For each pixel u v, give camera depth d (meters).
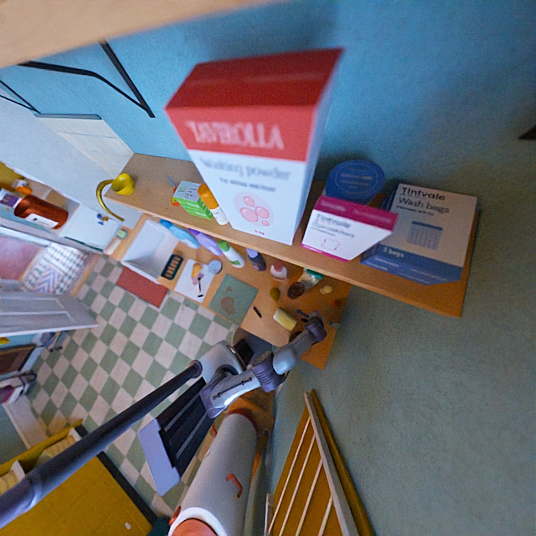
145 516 1.308
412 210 0.247
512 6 0.121
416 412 0.244
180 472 0.348
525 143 0.182
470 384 0.196
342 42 0.172
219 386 0.439
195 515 0.521
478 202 0.261
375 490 0.254
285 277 0.720
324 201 0.200
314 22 0.167
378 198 0.317
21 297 1.762
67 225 0.924
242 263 0.816
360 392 0.385
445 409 0.211
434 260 0.221
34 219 0.824
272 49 0.199
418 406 0.245
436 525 0.174
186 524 0.510
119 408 1.686
